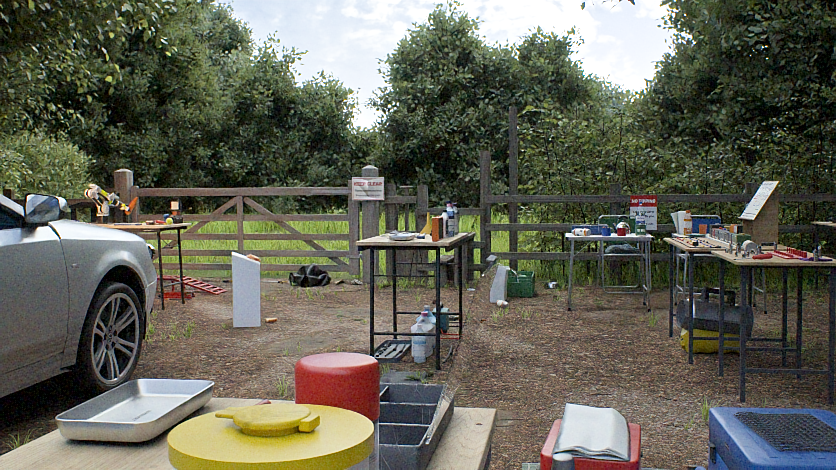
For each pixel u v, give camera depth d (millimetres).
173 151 25463
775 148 10986
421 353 5531
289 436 515
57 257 4131
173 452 497
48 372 4145
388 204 10265
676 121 24454
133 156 23495
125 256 4785
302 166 27326
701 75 23609
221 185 26832
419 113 24382
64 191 19563
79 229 4446
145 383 1309
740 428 2960
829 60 20652
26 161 18576
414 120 24438
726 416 3118
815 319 7168
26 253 3898
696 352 5727
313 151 27333
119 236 4821
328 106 27186
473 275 10496
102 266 4510
